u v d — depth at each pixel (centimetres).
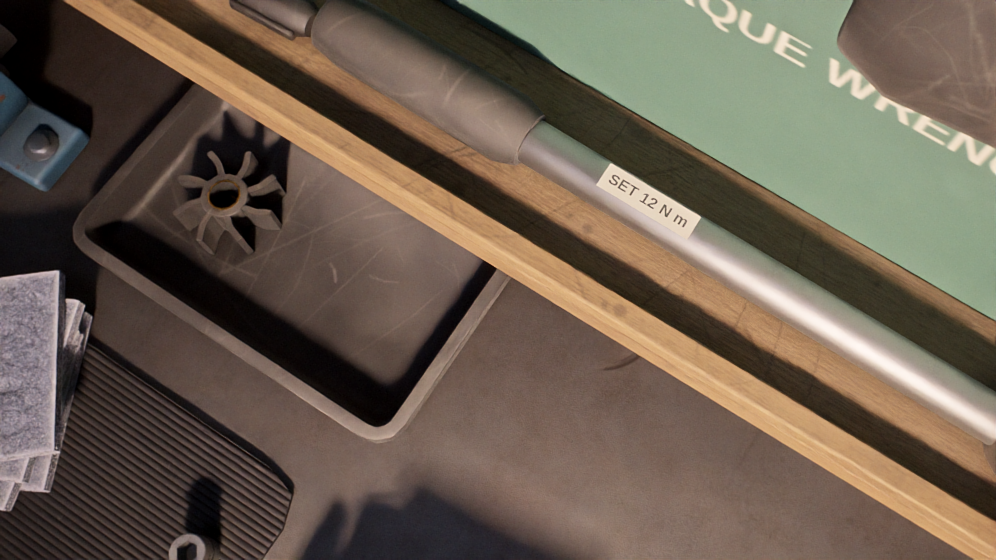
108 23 47.6
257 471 54.9
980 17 19.3
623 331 42.6
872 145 38.3
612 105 47.0
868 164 39.6
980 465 42.0
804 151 41.5
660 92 44.0
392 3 48.2
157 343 57.4
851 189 41.9
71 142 60.0
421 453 56.2
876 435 42.2
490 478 56.0
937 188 38.3
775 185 45.4
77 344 55.5
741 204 45.6
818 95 37.5
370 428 54.1
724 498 56.5
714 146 45.5
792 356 43.2
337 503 55.0
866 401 42.7
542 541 55.0
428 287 59.4
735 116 42.2
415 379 57.2
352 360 57.6
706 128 44.5
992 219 37.9
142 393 55.9
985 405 40.8
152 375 56.8
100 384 56.0
